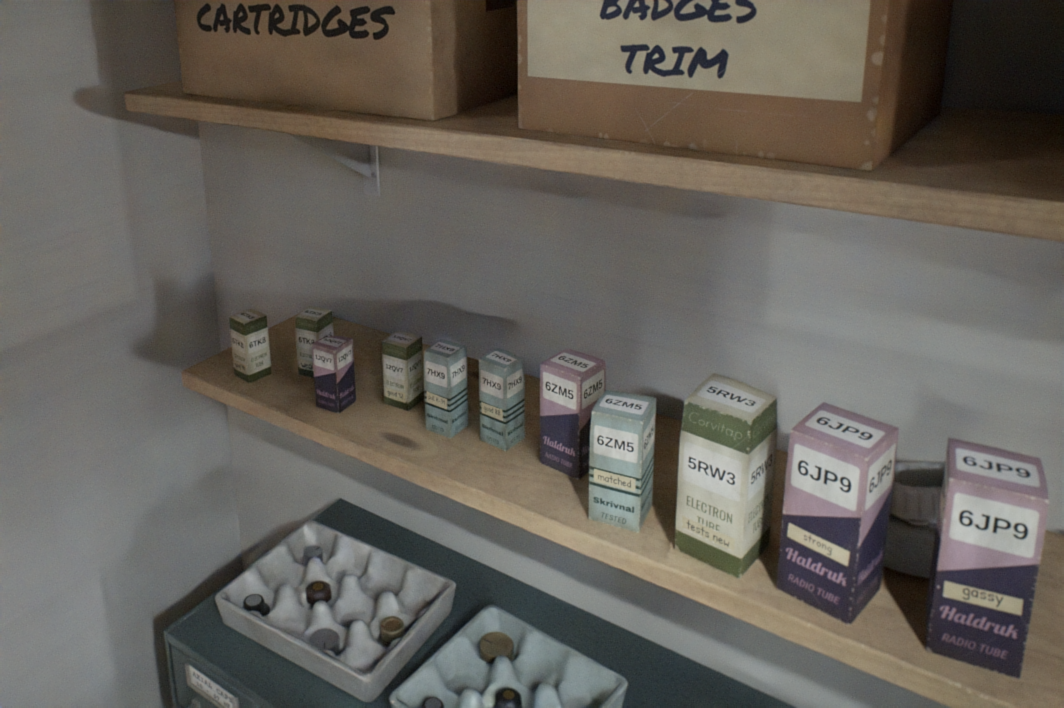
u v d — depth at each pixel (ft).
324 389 3.002
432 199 3.298
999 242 2.219
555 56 2.061
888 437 1.970
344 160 3.302
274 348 3.491
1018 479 1.809
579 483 2.566
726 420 2.098
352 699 2.899
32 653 3.723
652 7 1.884
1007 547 1.800
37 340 3.549
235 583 3.282
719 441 2.122
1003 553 1.806
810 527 2.031
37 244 3.494
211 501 4.408
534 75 2.111
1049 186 1.558
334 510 3.851
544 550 3.359
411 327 3.513
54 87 3.462
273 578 3.425
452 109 2.361
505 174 3.074
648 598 3.118
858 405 2.522
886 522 2.057
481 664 2.949
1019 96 2.124
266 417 3.083
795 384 2.620
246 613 3.131
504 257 3.158
